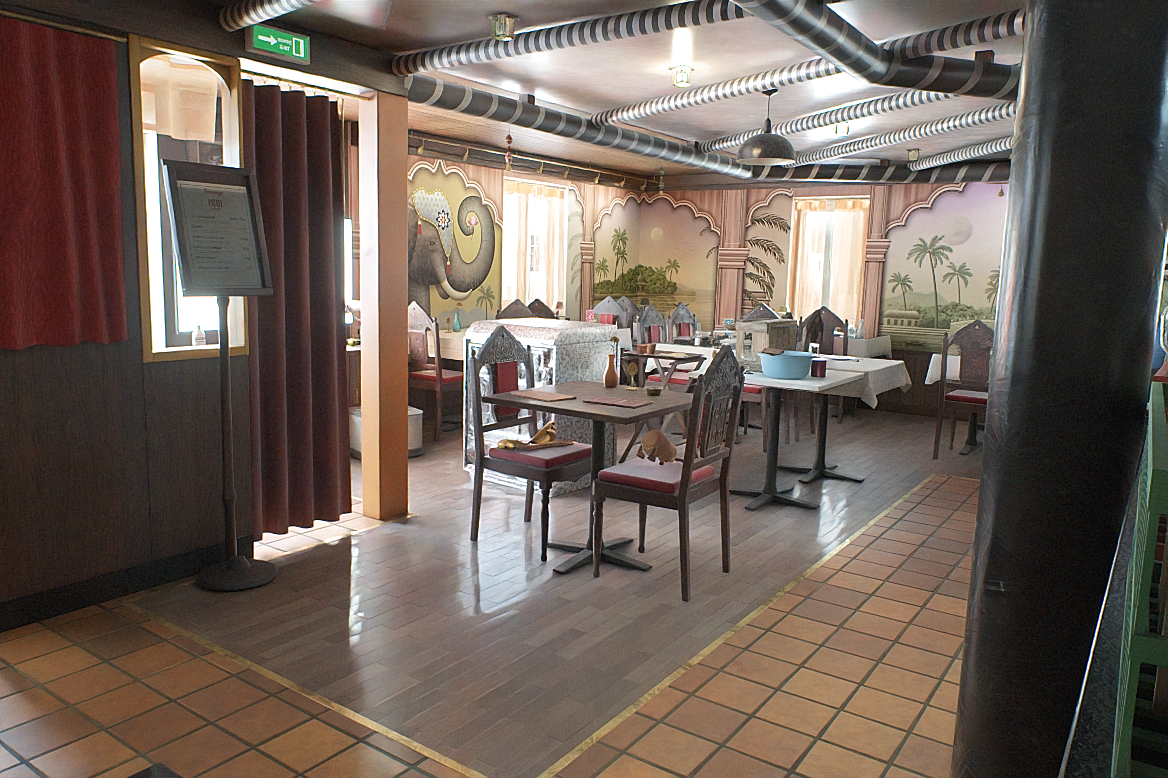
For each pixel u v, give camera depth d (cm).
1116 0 160.9
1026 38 177.4
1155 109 162.5
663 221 943.2
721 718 254.2
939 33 337.2
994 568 185.9
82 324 307.4
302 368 391.2
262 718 247.2
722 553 374.8
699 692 269.3
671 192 933.7
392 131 415.2
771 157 458.7
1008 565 182.8
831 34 300.4
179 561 349.4
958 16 327.0
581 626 315.7
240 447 367.6
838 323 740.2
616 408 349.5
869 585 365.2
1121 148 163.7
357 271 639.9
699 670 283.8
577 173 832.0
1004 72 374.9
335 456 409.7
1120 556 78.6
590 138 552.2
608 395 383.7
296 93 373.6
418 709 254.3
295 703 256.0
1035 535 178.2
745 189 883.4
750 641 307.2
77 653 284.2
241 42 345.9
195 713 249.2
